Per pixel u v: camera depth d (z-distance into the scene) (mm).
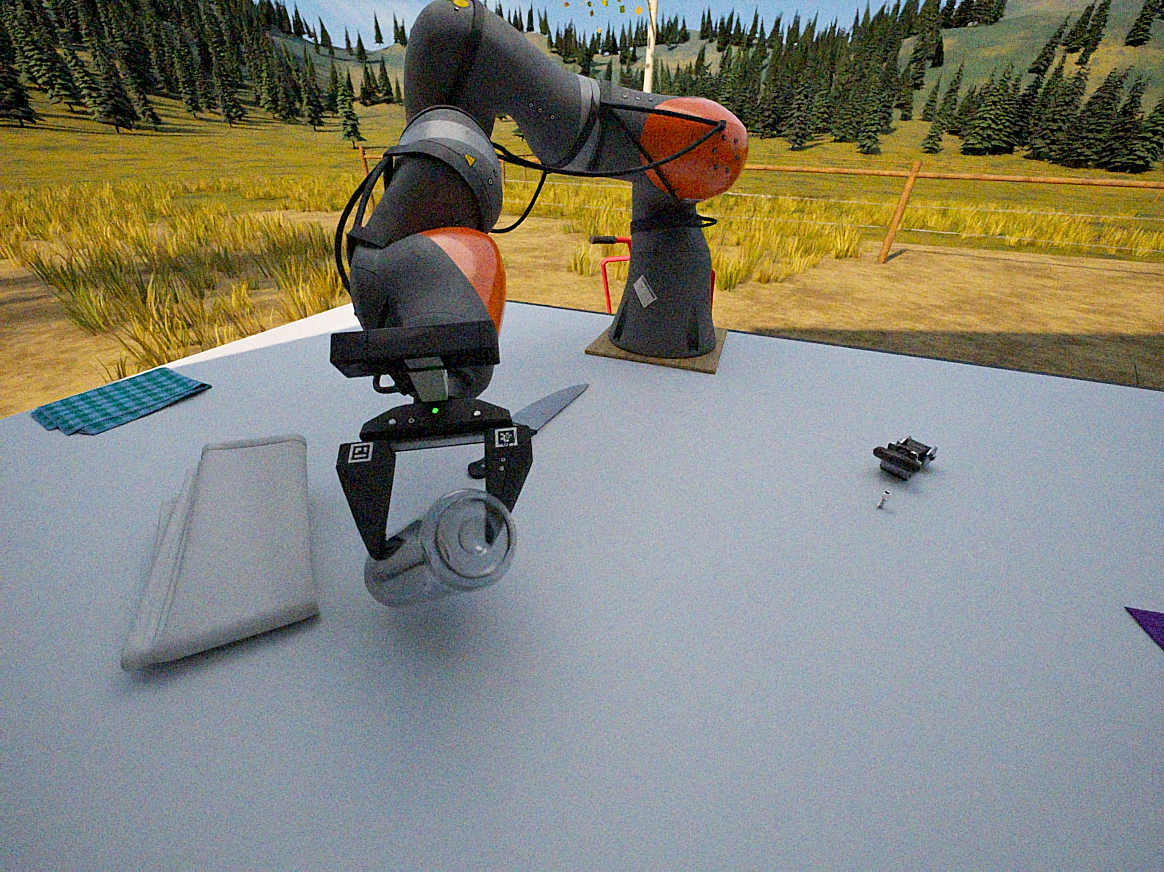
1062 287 5474
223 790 287
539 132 688
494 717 330
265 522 434
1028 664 374
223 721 322
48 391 2493
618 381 838
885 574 455
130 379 765
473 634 387
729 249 7201
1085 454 660
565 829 275
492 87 618
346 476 357
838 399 796
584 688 350
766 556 473
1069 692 354
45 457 590
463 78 597
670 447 649
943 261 6807
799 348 1014
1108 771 307
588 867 260
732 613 412
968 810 287
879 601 427
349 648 373
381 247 454
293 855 261
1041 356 3364
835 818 283
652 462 615
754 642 387
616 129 706
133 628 349
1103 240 8979
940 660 376
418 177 501
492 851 265
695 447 650
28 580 422
